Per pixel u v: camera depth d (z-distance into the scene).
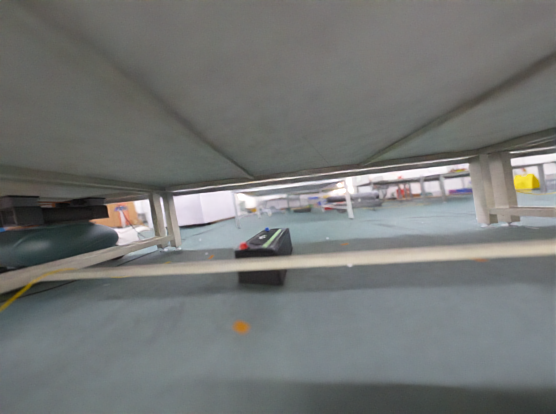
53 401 0.189
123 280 0.545
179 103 0.240
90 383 0.205
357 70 0.211
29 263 0.545
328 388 0.175
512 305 0.266
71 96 0.207
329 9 0.140
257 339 0.248
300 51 0.177
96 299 0.429
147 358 0.234
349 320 0.268
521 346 0.199
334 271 0.456
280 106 0.272
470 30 0.172
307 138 0.421
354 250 0.619
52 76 0.177
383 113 0.330
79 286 0.530
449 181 4.621
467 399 0.154
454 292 0.313
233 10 0.134
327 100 0.268
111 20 0.133
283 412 0.158
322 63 0.195
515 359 0.185
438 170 4.889
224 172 0.710
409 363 0.192
